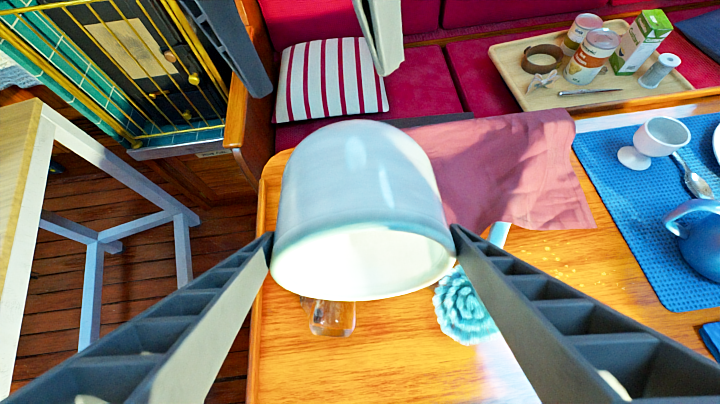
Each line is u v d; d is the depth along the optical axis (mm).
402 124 831
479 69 948
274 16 942
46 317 1133
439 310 314
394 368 332
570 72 789
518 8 1000
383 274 175
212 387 988
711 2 1027
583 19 796
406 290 165
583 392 59
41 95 1031
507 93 888
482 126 457
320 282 166
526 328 79
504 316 92
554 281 91
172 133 853
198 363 76
